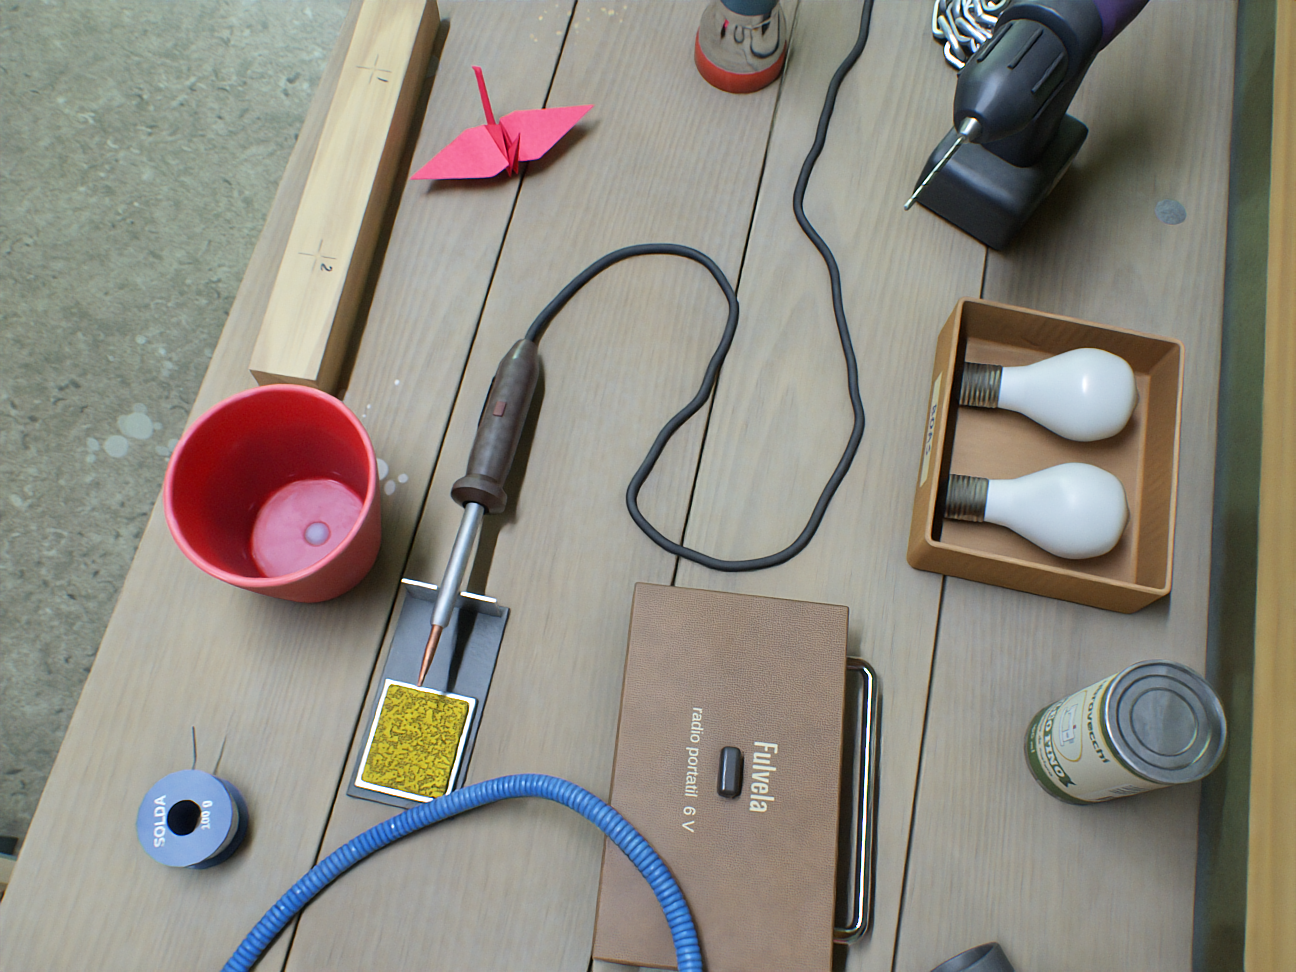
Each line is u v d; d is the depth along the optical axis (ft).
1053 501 2.046
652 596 1.974
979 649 2.127
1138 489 2.233
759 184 2.623
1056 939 1.955
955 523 2.201
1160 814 2.032
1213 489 2.250
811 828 1.848
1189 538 2.213
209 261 5.660
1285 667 0.673
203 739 2.033
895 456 2.256
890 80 2.571
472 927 1.938
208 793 1.907
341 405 1.919
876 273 2.398
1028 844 2.008
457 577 2.018
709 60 2.502
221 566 1.874
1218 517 2.247
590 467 2.231
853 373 2.295
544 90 2.537
